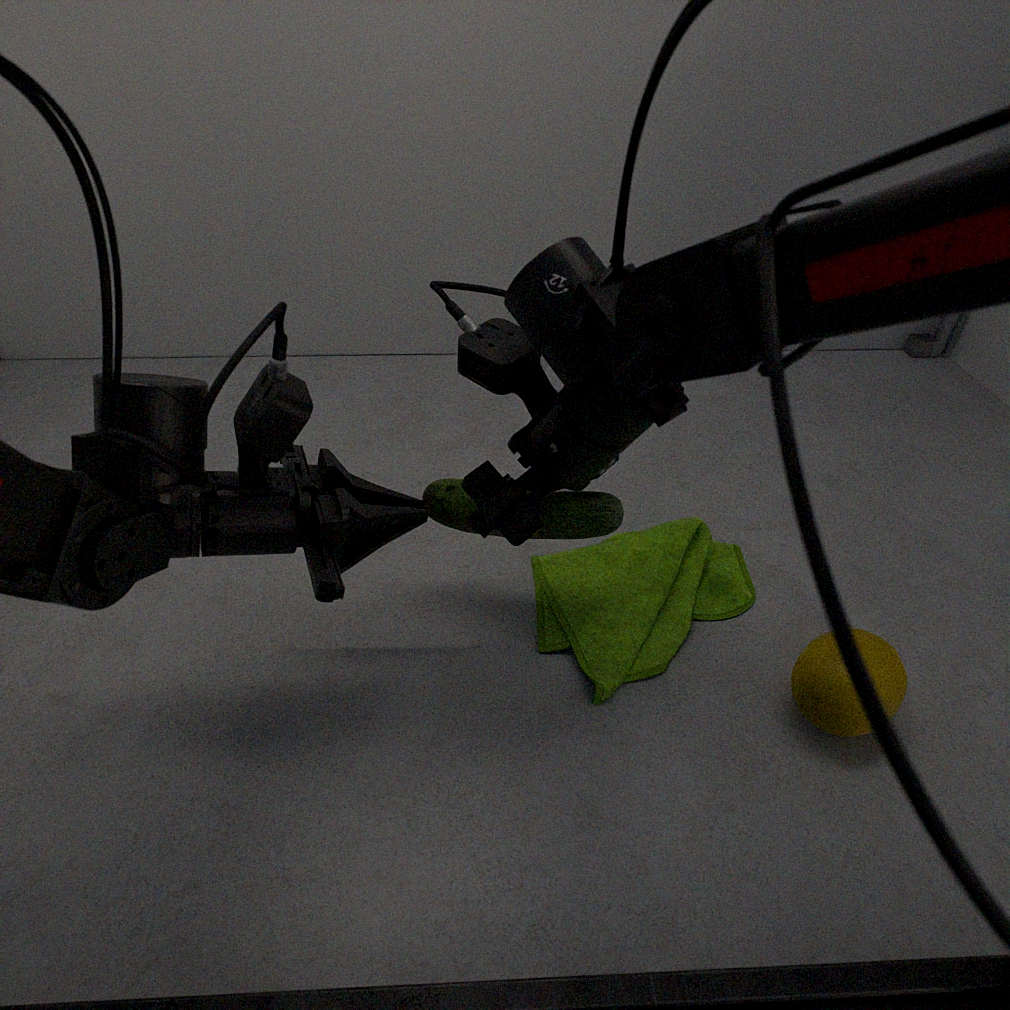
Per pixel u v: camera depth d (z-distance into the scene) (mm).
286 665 571
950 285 233
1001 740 522
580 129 825
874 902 432
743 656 582
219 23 743
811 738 522
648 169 857
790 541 696
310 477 461
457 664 573
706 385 945
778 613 620
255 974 400
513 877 442
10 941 412
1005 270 220
